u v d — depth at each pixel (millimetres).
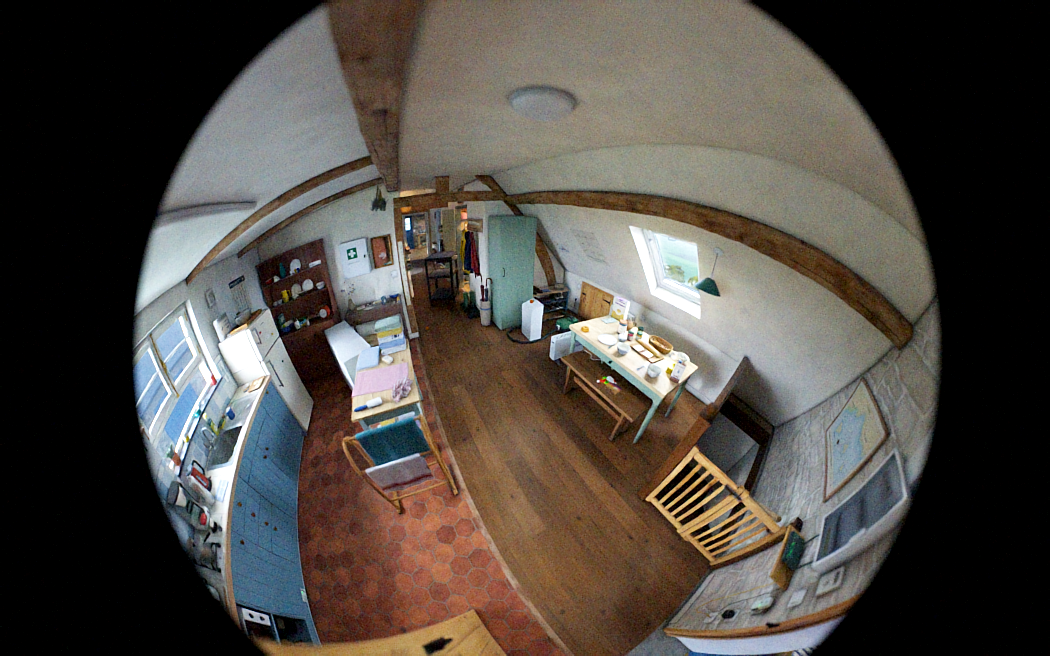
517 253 3324
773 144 327
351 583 728
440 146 1236
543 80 469
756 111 223
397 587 856
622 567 1147
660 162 1040
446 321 4105
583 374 2346
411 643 205
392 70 194
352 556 924
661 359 2093
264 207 616
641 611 810
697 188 999
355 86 190
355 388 1466
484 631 674
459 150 1421
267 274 1591
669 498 2254
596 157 1395
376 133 532
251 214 548
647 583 999
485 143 1301
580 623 797
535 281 4358
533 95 554
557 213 2717
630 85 413
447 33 163
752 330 1533
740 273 1240
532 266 3580
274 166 345
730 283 1414
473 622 673
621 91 471
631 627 712
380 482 1145
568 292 4519
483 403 2531
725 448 3012
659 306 2811
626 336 2310
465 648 372
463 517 1466
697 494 1134
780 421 1879
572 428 2311
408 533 1254
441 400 2507
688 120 522
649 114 597
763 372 1736
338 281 2429
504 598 961
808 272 620
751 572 523
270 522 556
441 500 1557
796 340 1058
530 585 1060
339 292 2508
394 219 2501
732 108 289
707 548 1018
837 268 413
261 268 1442
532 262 3542
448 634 387
